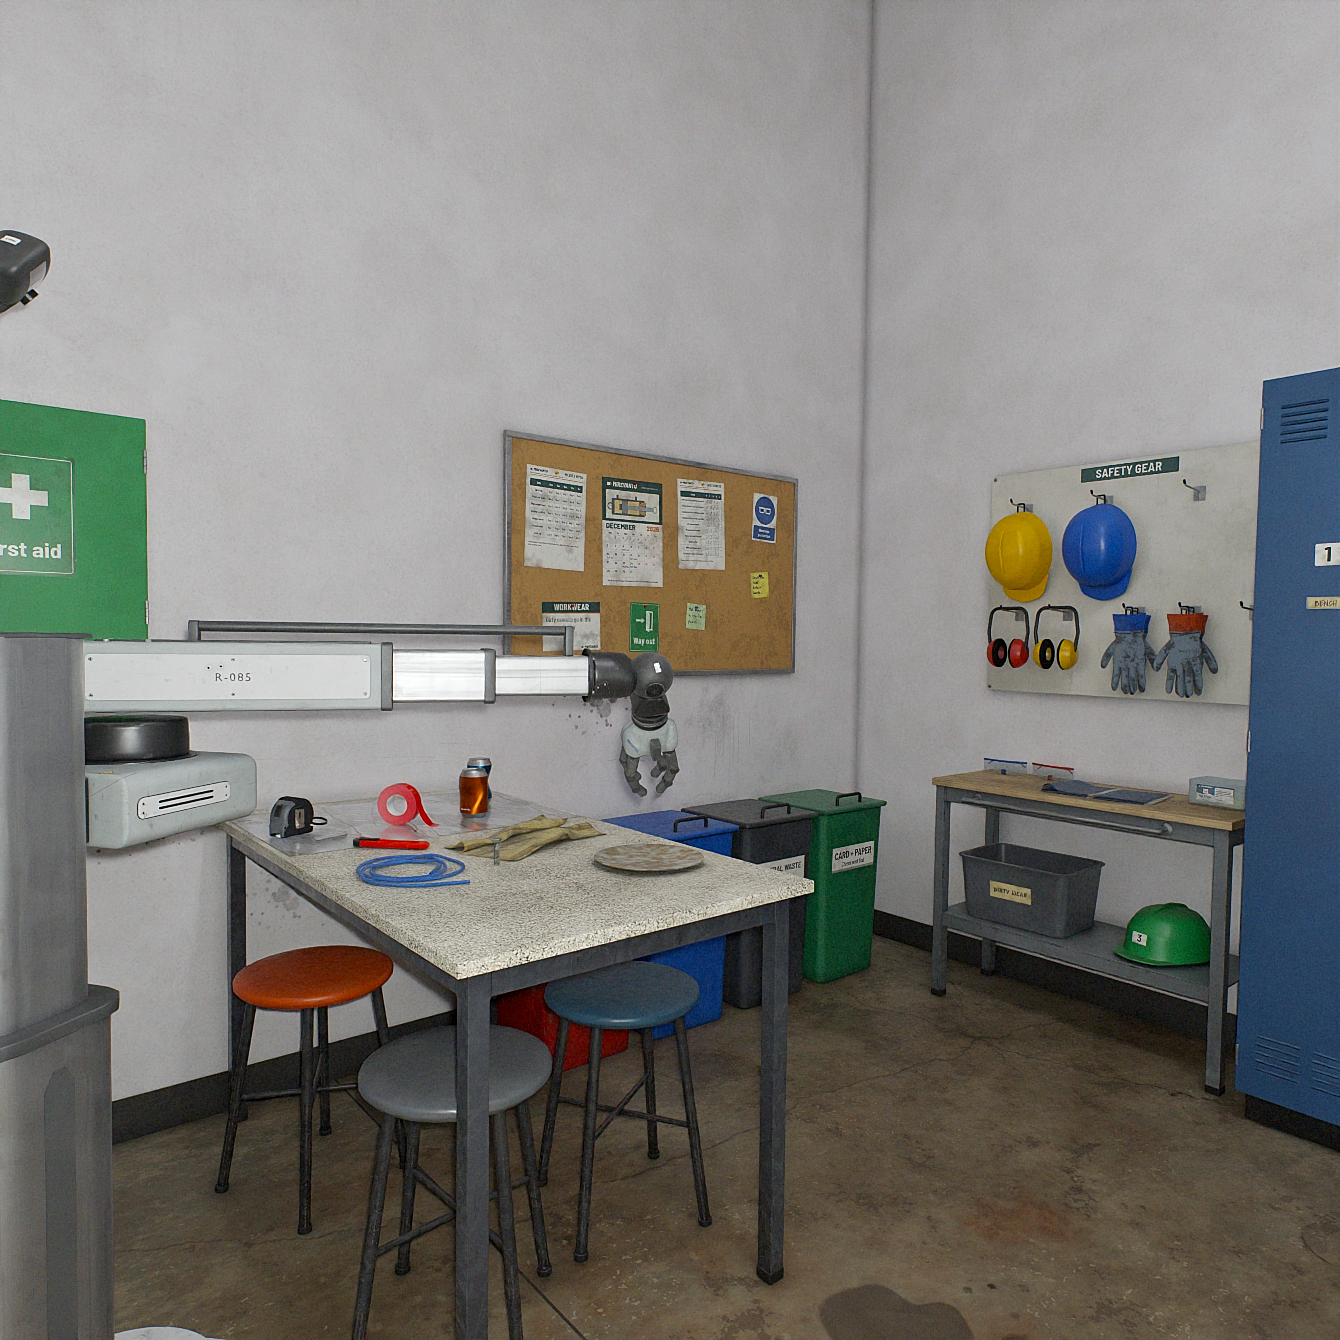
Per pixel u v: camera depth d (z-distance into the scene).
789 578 3.461
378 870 1.720
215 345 2.209
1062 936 2.817
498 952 1.289
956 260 3.381
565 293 2.814
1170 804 2.633
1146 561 2.866
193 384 2.182
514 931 1.380
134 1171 2.038
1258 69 2.629
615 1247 1.805
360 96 2.400
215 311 2.206
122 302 2.085
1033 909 2.865
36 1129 0.994
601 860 1.769
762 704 3.422
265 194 2.265
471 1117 1.299
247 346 2.253
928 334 3.478
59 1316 1.026
